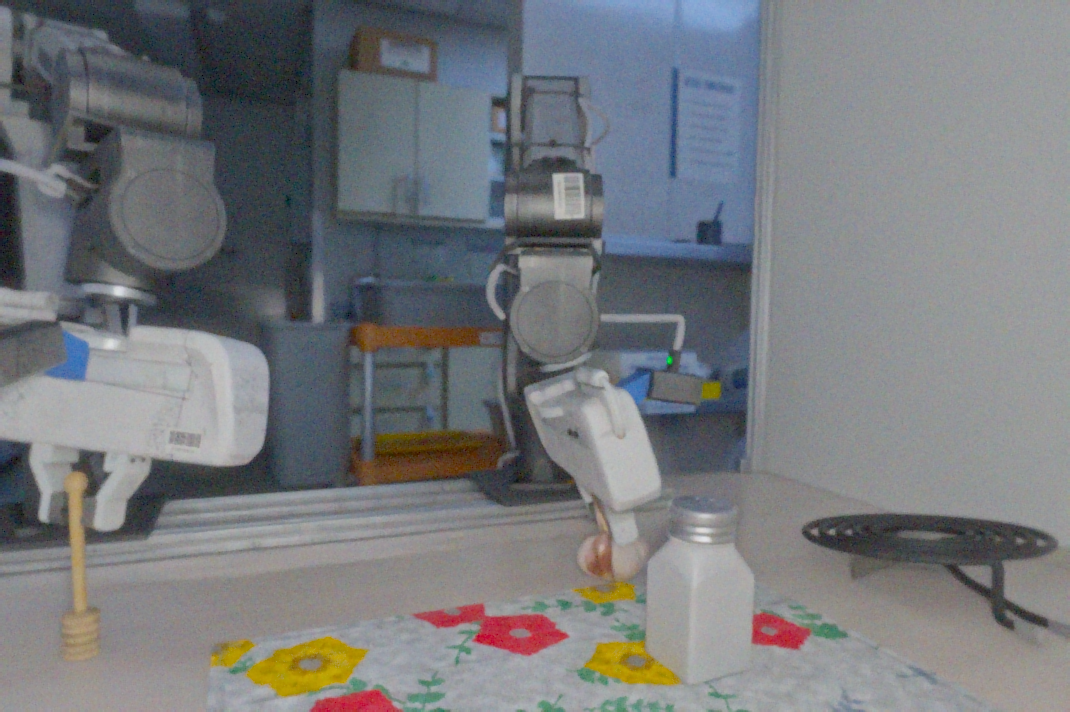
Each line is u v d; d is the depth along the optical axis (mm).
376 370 3323
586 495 569
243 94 5370
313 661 395
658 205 1743
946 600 507
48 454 401
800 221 869
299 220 3784
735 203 1829
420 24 3887
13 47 554
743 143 1826
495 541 626
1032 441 606
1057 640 443
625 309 1727
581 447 478
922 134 706
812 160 849
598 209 483
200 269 5448
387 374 3344
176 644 420
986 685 387
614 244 1412
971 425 660
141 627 441
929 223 700
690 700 362
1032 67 602
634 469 436
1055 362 588
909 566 577
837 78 810
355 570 548
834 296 818
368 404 1704
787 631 444
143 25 4074
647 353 1531
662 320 536
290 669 386
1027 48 606
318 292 3778
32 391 399
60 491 405
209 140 5411
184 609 469
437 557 582
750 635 390
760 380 921
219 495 3457
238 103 5470
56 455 404
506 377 721
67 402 395
